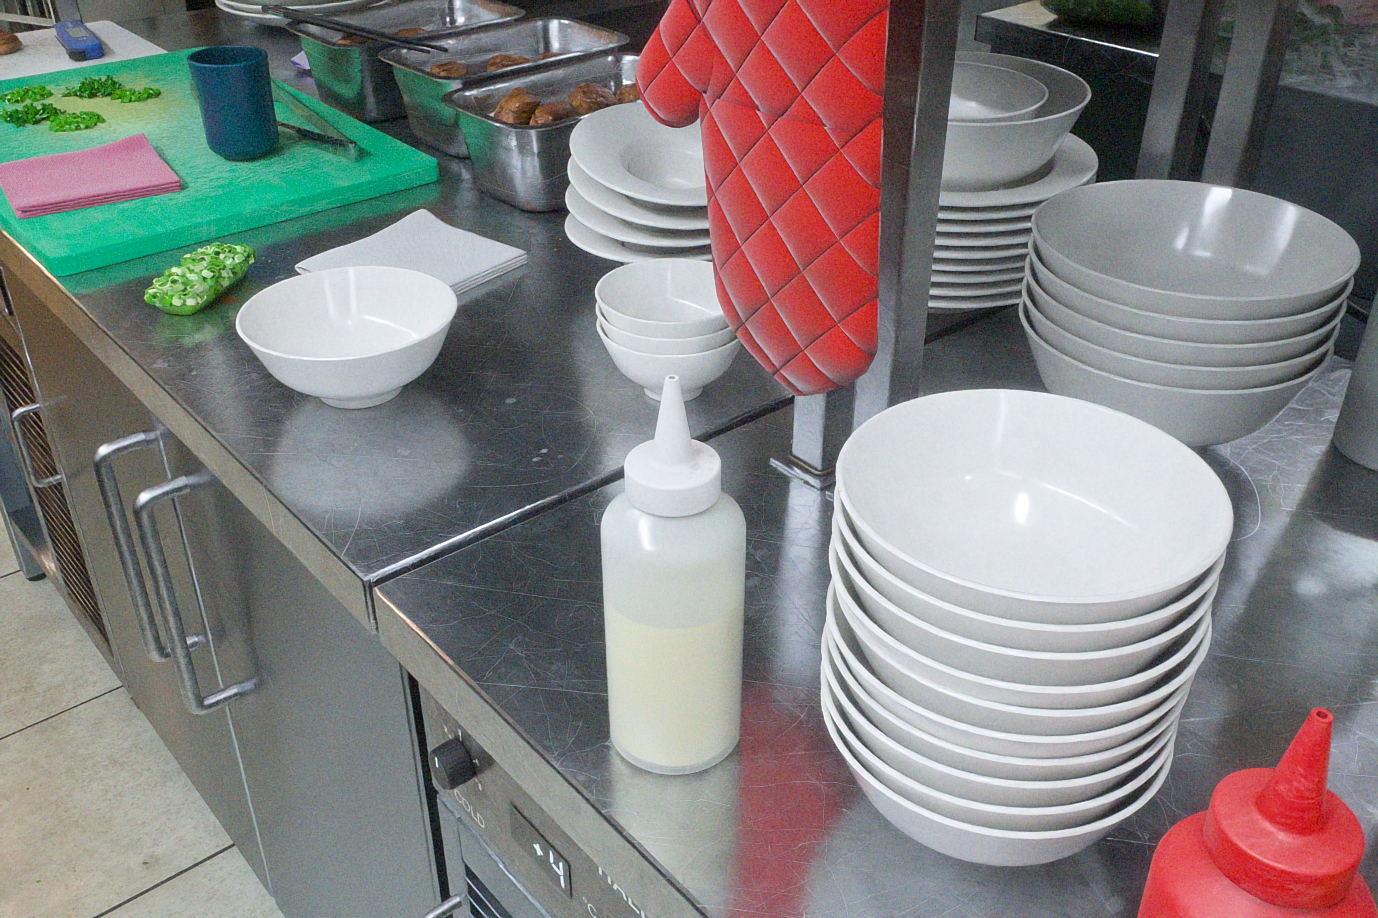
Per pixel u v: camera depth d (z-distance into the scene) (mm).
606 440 943
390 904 1093
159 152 1412
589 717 700
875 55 610
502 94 1366
